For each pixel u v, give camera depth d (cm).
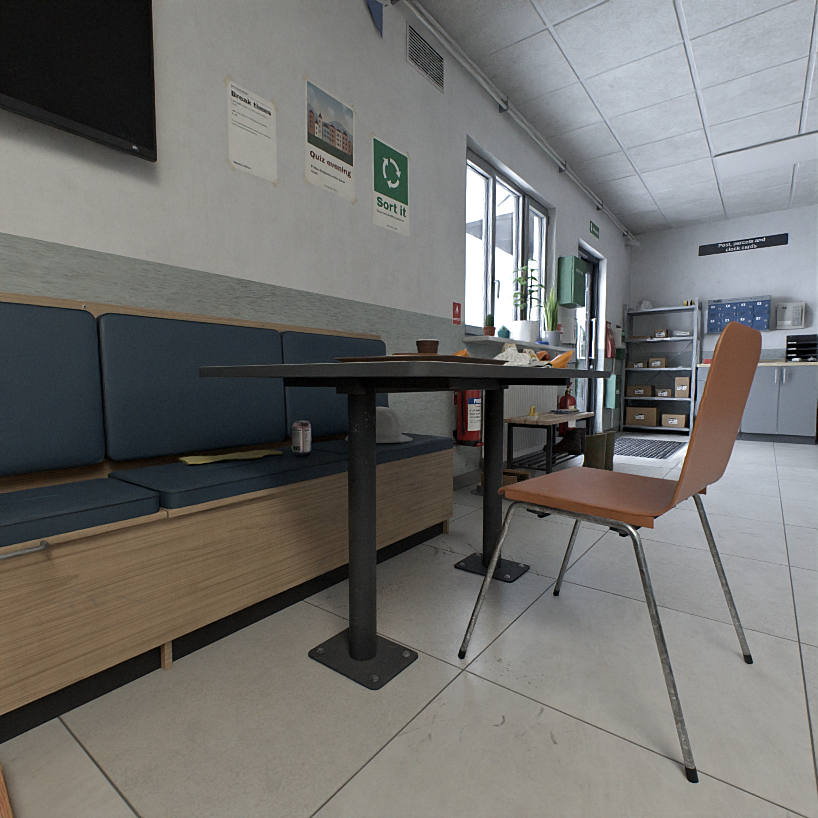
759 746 91.3
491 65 299.3
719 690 107.8
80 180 132.4
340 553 158.6
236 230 171.6
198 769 85.8
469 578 168.4
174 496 111.6
